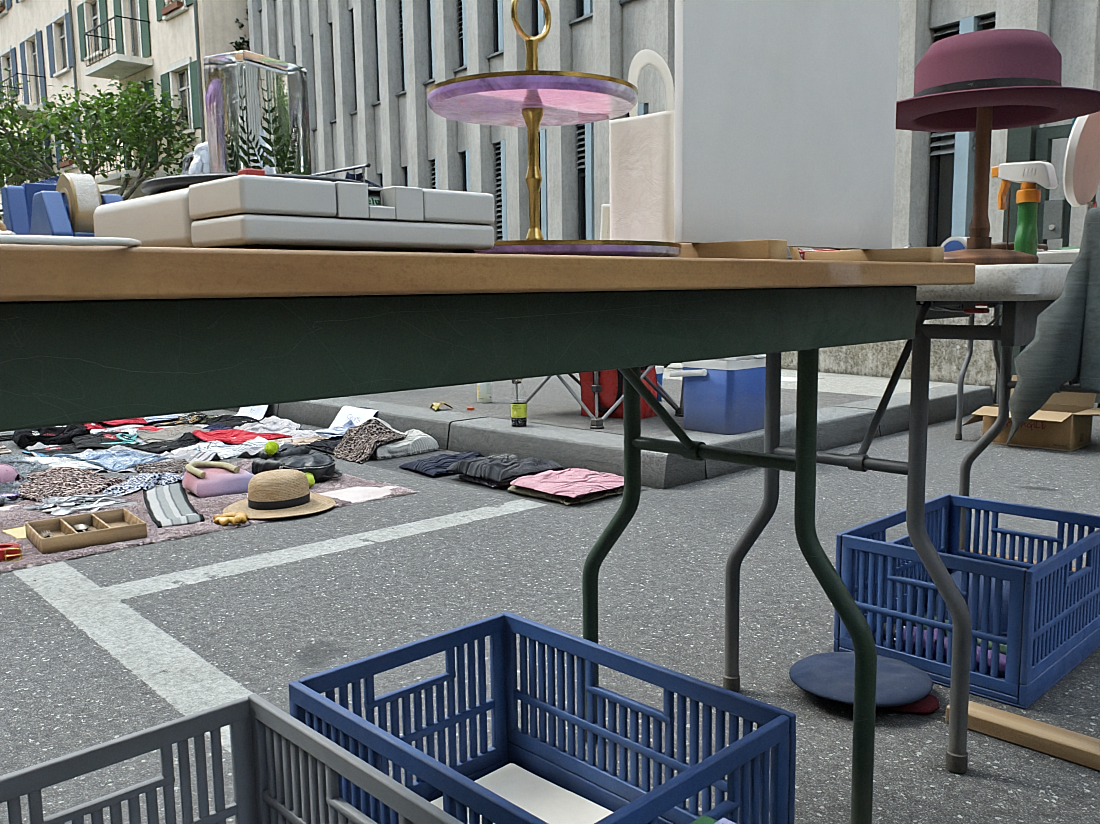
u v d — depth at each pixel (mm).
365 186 531
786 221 971
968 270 1064
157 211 557
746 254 839
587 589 1440
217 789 1078
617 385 4170
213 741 1070
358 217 530
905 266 958
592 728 1260
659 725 1175
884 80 1087
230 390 513
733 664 1635
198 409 502
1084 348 556
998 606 1579
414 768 958
